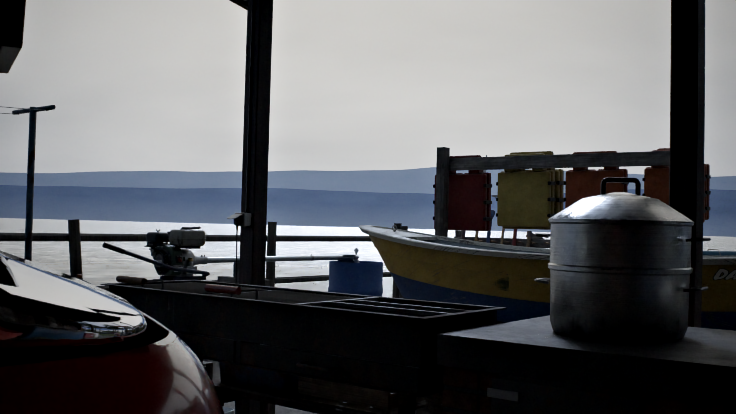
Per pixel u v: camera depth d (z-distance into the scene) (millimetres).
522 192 5666
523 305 4509
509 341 1992
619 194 2130
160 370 138
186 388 142
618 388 1812
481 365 2025
